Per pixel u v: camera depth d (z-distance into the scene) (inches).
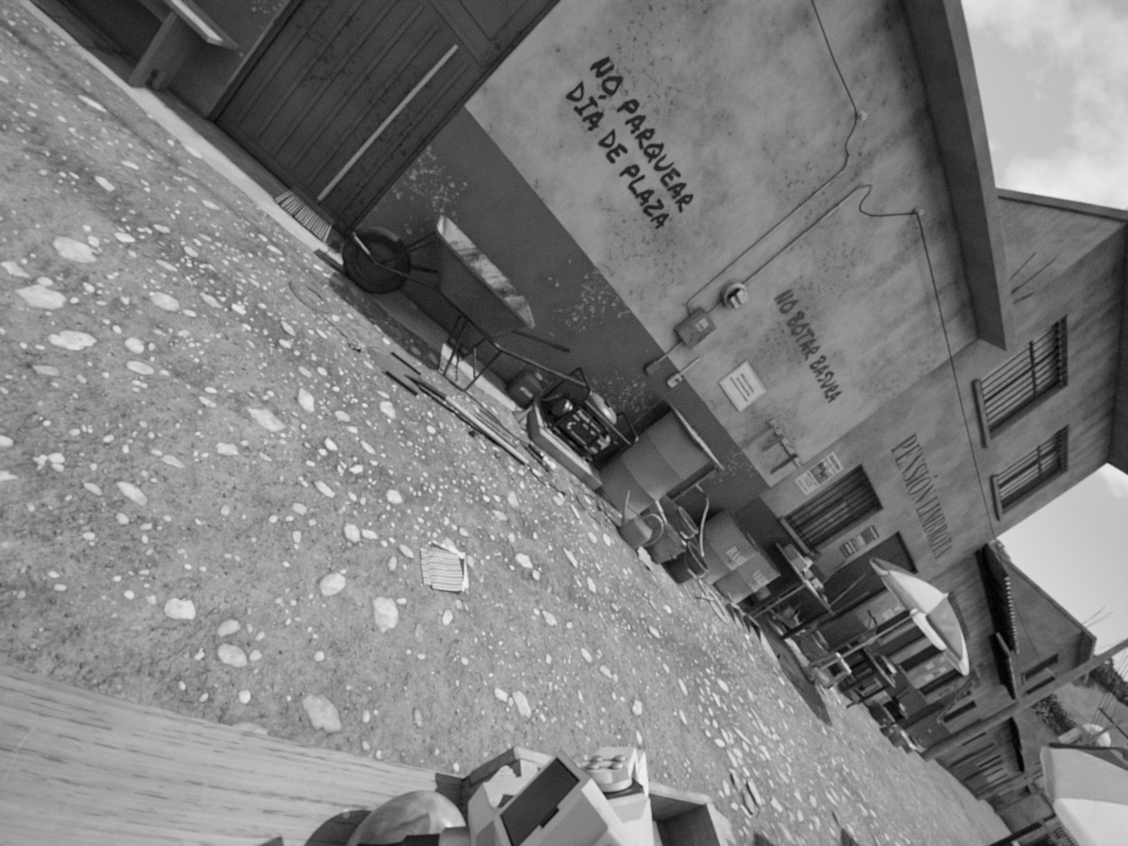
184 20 70.47
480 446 95.85
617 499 143.44
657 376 145.74
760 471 180.48
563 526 103.26
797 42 101.10
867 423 177.35
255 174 92.09
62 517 31.36
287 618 40.62
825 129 113.04
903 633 311.70
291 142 96.16
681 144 109.20
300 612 41.98
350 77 92.01
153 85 79.90
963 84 101.52
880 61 106.12
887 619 285.27
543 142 103.46
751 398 157.78
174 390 45.79
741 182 116.87
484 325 100.52
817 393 163.28
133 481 37.09
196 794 8.83
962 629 326.28
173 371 47.24
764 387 156.76
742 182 116.92
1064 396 194.89
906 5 99.00
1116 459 229.98
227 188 79.66
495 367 132.95
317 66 89.84
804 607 257.60
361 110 95.60
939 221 133.78
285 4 81.98
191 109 87.11
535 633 69.33
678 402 153.16
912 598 185.76
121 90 71.15
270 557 43.03
